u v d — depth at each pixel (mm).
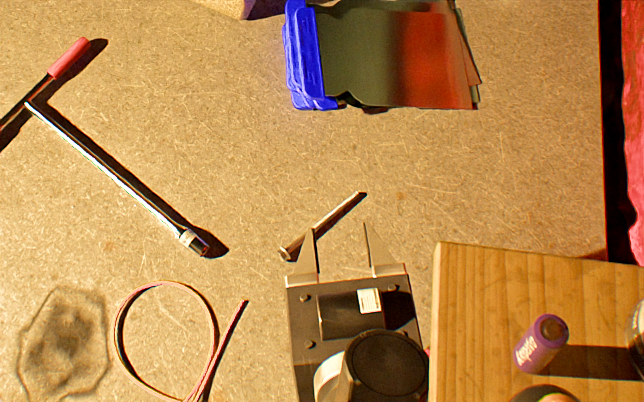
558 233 1135
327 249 1131
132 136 1187
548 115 1191
